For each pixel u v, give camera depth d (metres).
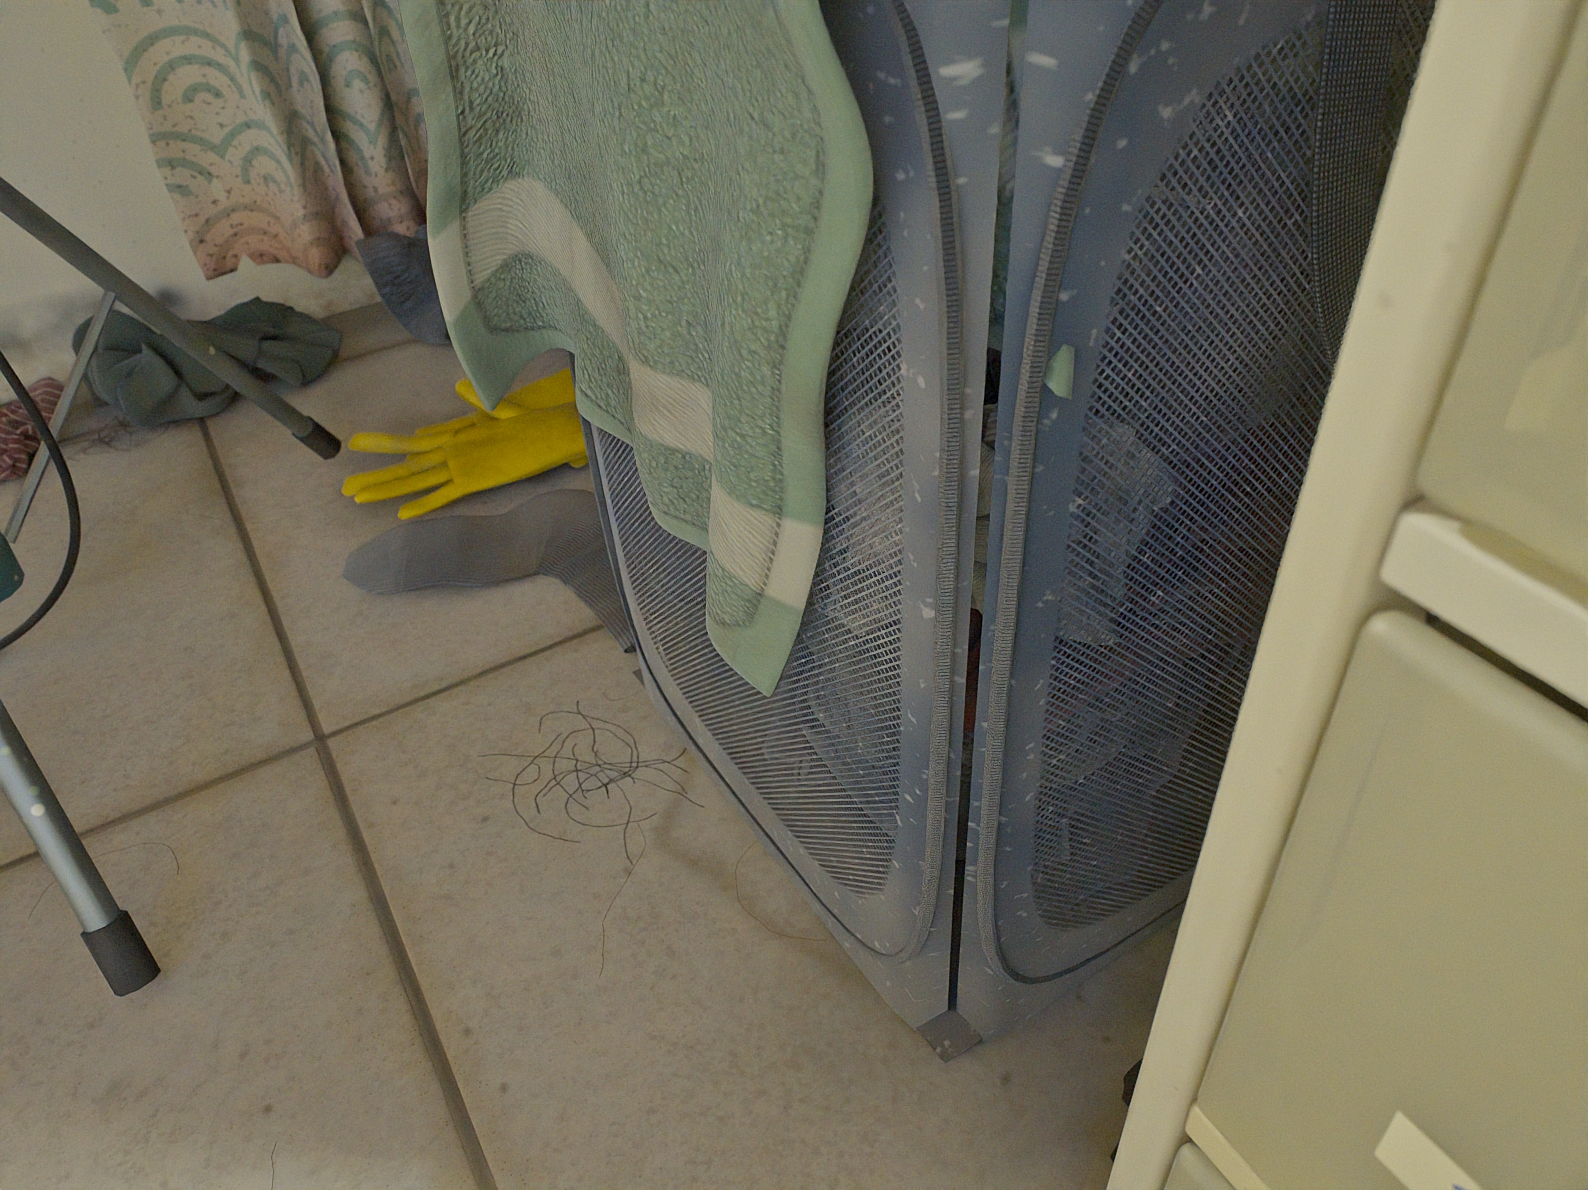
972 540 0.363
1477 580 0.169
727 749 0.639
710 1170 0.520
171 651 0.818
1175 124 0.293
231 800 0.708
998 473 0.346
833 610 0.441
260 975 0.611
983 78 0.282
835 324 0.331
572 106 0.437
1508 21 0.136
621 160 0.390
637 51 0.355
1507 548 0.167
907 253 0.317
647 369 0.443
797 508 0.408
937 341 0.324
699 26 0.320
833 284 0.318
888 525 0.383
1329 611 0.193
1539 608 0.162
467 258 0.522
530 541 0.877
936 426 0.341
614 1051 0.567
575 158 0.456
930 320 0.321
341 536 0.915
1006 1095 0.539
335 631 0.825
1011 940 0.505
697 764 0.708
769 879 0.640
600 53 0.373
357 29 1.036
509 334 0.569
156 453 1.028
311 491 0.967
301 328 1.084
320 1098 0.557
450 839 0.674
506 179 0.509
